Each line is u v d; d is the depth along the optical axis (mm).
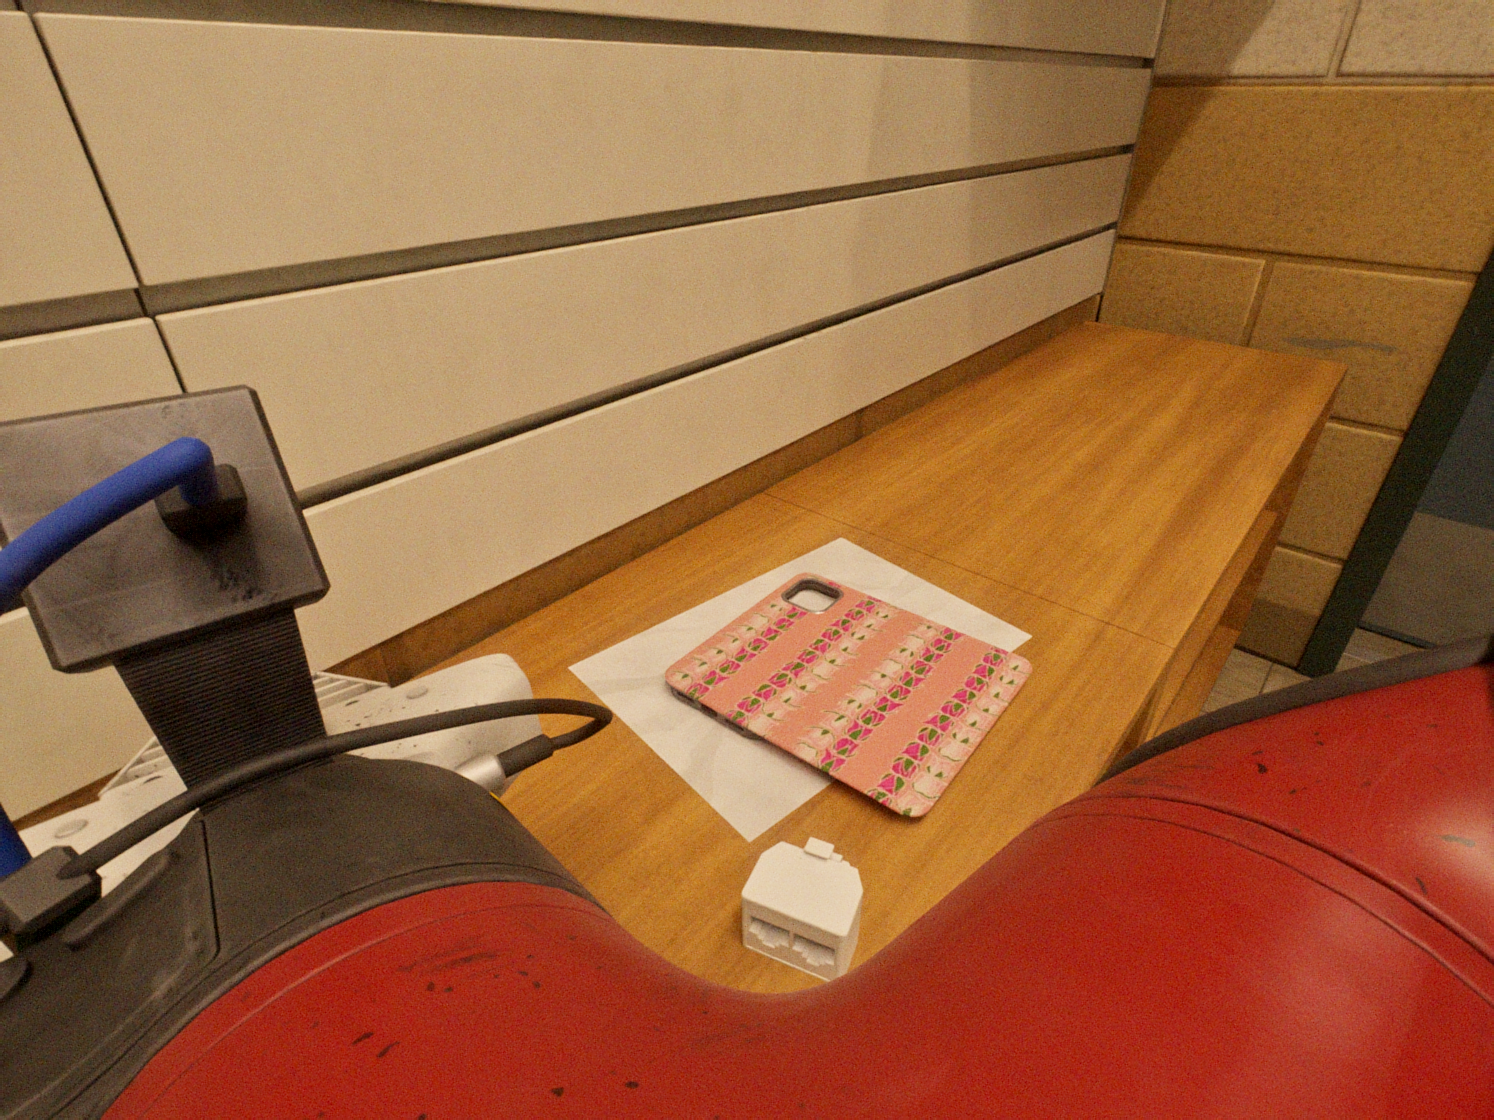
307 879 110
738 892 355
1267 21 1000
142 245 299
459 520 450
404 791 138
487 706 166
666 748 431
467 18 374
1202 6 1035
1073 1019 75
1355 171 1004
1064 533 641
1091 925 87
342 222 350
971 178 795
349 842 119
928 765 404
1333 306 1075
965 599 558
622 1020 87
